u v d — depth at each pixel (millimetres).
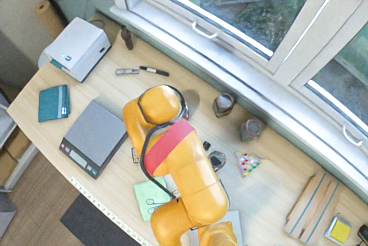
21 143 1614
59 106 944
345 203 857
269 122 924
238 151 919
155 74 1007
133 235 825
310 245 792
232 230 816
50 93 962
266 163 906
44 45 1641
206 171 428
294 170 899
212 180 426
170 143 434
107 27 1077
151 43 1037
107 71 1009
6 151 1613
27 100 970
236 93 883
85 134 878
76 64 883
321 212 828
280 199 867
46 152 906
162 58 1029
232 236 747
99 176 885
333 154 744
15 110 956
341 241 781
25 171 1729
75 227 1618
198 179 417
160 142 436
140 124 460
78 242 1591
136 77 1002
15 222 1602
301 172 896
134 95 979
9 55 1383
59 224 1624
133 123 457
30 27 1409
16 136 1628
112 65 1018
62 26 1502
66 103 952
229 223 828
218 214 406
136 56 1031
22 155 1665
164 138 437
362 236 810
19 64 1522
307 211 831
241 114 961
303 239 800
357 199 860
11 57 1411
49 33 1610
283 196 870
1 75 1413
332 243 810
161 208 500
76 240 1594
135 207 855
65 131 932
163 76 1004
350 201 859
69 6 1320
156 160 432
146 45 1047
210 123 949
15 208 1627
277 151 920
